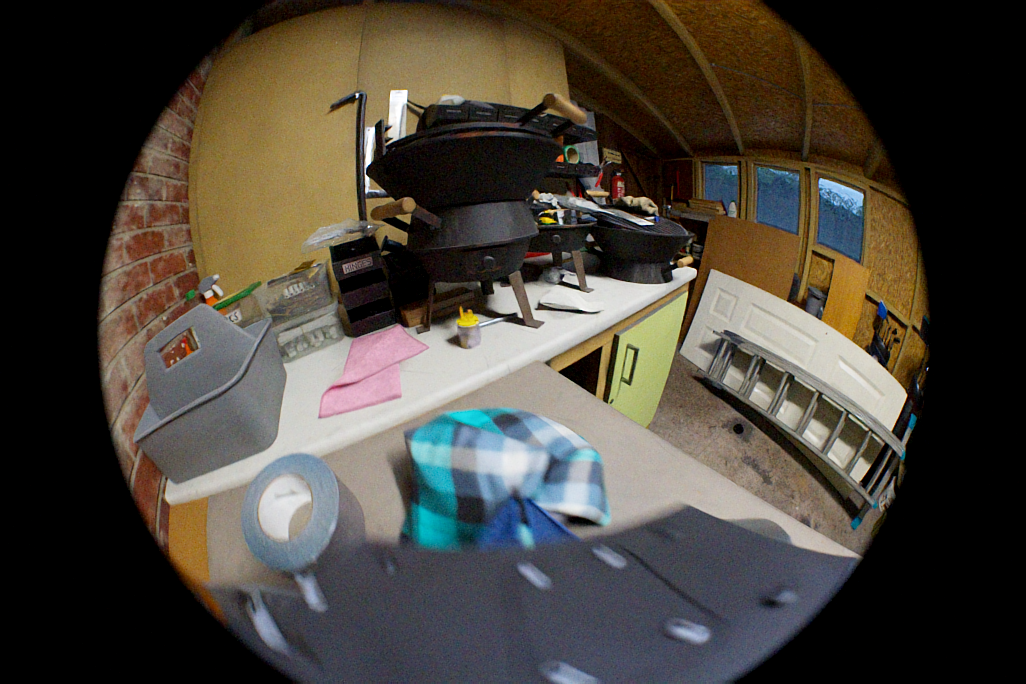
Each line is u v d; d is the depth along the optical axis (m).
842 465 0.421
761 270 1.259
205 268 0.368
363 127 0.525
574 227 0.559
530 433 0.219
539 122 0.724
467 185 0.320
